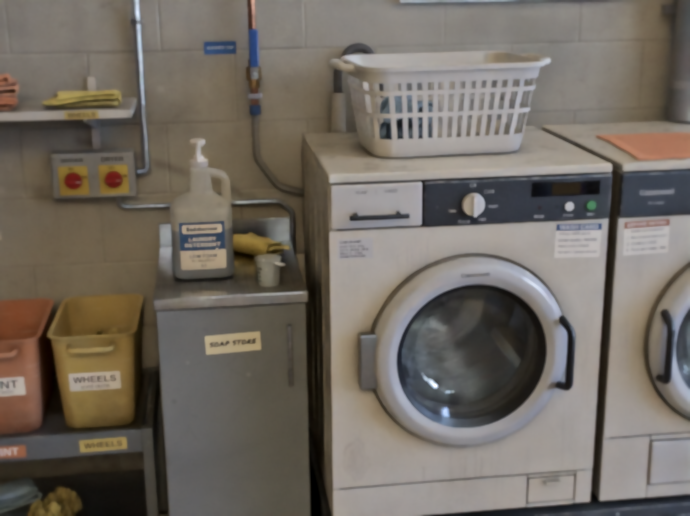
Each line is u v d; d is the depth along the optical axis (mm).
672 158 2462
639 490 2681
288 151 2957
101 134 2867
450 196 2369
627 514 2682
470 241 2414
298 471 2697
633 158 2468
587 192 2412
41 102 2739
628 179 2420
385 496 2579
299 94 2915
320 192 2496
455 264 2391
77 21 2773
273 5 2834
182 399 2592
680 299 2485
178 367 2566
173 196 2946
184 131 2898
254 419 2637
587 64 3009
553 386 2505
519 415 2513
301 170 2978
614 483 2664
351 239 2370
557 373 2495
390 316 2396
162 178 2927
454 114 2473
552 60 2991
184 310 2526
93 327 2929
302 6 2846
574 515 2660
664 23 3007
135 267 2990
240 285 2602
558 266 2464
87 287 2987
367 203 2345
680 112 2972
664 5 2965
